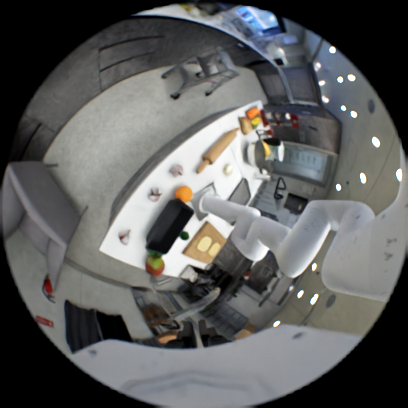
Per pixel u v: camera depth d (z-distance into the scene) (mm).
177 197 465
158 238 510
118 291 918
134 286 1319
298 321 426
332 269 53
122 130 729
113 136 690
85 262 695
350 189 516
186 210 536
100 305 448
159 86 691
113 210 605
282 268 156
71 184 493
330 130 675
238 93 1473
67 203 357
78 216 455
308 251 123
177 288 2098
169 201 480
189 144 465
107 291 742
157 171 415
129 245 411
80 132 374
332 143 818
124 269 1161
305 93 1155
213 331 52
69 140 302
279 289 1581
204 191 606
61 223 231
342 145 586
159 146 1088
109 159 760
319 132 927
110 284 903
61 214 253
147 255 490
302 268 123
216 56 353
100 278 820
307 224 146
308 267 1395
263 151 784
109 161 768
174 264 636
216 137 550
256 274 2065
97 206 795
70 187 490
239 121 624
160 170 422
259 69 1203
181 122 1128
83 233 688
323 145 1044
